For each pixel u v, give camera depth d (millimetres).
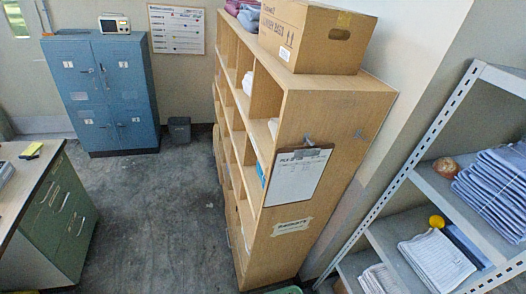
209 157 2709
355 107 693
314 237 1252
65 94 1870
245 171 1168
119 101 2066
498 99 817
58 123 2554
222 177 2193
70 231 1335
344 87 654
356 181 950
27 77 2154
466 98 737
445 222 1166
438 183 775
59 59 1694
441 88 658
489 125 933
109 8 1935
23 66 2082
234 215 1633
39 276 1181
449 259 925
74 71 1785
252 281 1419
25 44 1978
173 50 2328
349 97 659
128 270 1559
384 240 1029
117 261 1595
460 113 785
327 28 627
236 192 1430
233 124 1422
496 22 556
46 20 1822
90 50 1733
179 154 2672
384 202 961
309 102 625
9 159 1116
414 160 812
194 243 1816
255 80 905
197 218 2011
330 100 644
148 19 2076
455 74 637
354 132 769
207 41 2390
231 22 1323
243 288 1459
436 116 745
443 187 760
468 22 527
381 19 767
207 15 2232
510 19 565
